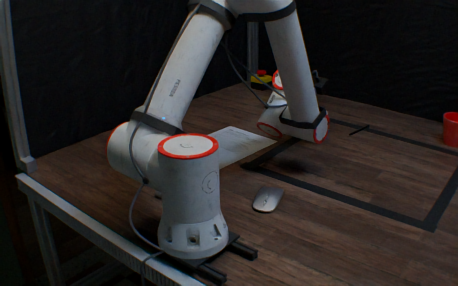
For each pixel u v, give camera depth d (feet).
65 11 4.396
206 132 5.145
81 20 4.567
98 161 4.476
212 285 2.795
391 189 3.870
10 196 5.327
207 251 2.916
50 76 4.455
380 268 2.884
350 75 6.056
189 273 2.905
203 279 2.849
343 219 3.462
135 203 3.730
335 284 2.765
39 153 4.583
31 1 4.048
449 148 4.653
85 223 3.458
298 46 3.321
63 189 3.941
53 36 4.362
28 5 4.036
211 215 2.909
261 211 3.591
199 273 2.886
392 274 2.816
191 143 2.879
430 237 3.170
